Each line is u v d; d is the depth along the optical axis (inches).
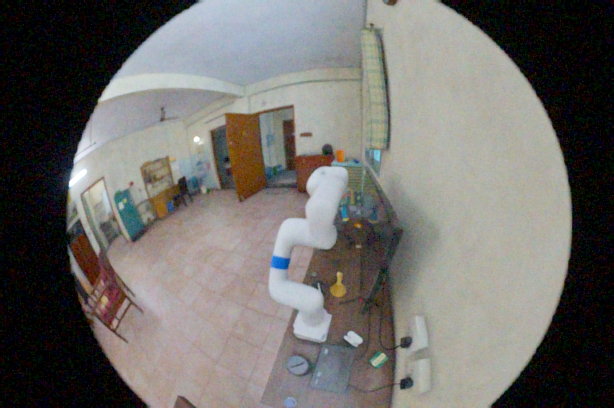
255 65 58.39
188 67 26.07
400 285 21.44
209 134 129.92
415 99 14.18
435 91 8.69
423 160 16.12
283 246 16.43
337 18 17.73
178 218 103.11
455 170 9.50
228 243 72.57
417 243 17.93
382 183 42.55
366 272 21.18
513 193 3.06
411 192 21.03
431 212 14.68
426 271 14.23
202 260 59.77
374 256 17.15
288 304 14.80
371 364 13.71
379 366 12.80
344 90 89.26
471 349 3.37
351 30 26.64
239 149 106.58
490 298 4.00
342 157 79.91
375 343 16.73
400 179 26.33
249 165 123.71
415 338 10.26
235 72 59.52
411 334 11.33
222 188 173.35
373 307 22.66
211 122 118.57
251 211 105.69
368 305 17.76
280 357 15.29
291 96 98.69
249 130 110.74
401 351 13.28
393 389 9.20
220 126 125.33
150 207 96.88
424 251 15.61
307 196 126.35
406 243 21.99
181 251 63.96
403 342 11.09
